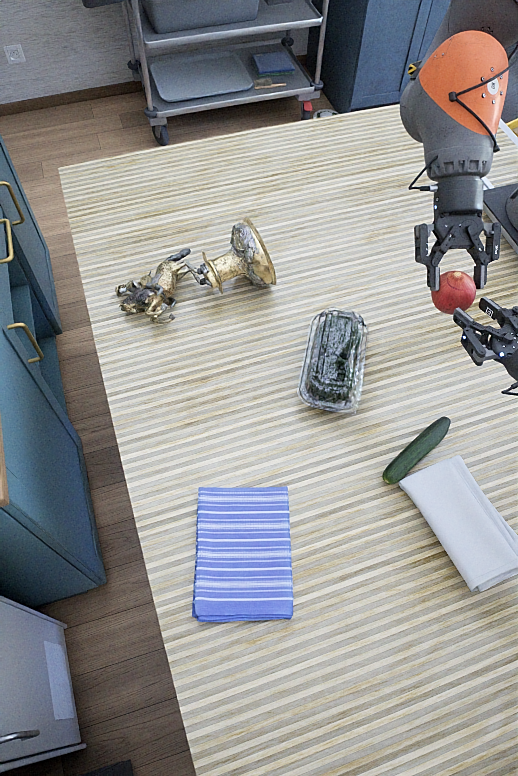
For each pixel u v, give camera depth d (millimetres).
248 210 1401
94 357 2048
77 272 2259
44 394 1410
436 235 854
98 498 1771
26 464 1088
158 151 1515
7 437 989
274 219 1387
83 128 2757
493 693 855
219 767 796
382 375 1157
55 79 2744
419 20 2422
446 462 1026
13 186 1770
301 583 937
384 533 985
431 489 995
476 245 844
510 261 1336
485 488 1033
